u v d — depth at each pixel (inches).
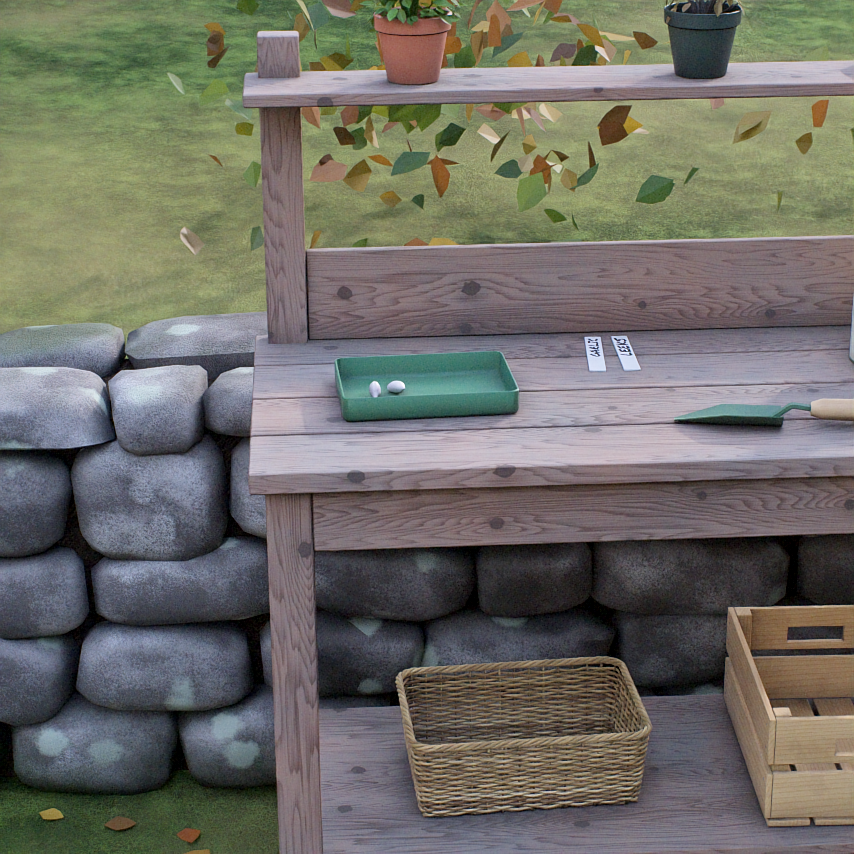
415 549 133.49
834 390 111.60
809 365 115.47
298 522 102.97
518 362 116.34
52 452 130.84
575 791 116.80
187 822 133.94
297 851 109.96
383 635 133.33
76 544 133.43
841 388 111.89
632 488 103.44
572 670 123.86
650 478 102.44
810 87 111.78
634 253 119.54
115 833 132.78
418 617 133.67
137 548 130.71
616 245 119.29
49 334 139.51
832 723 112.88
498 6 241.40
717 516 104.31
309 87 111.58
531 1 221.29
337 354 117.89
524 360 116.65
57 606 131.30
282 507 102.62
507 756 114.90
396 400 107.34
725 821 116.00
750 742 118.86
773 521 104.61
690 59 112.40
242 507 130.31
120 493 129.03
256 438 105.56
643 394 111.25
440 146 250.34
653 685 136.94
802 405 106.24
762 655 134.96
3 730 137.45
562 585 132.44
